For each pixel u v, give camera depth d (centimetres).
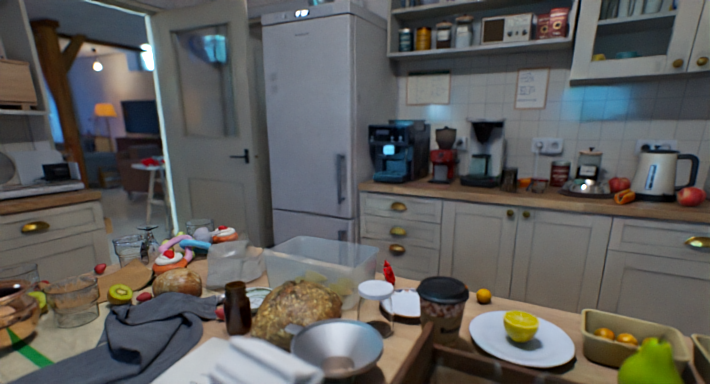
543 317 73.1
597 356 59.0
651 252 160.2
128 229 447.1
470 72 233.1
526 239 182.9
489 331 67.0
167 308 71.5
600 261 169.9
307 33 206.2
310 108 216.2
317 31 203.1
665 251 157.9
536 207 177.5
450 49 213.1
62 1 497.7
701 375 56.3
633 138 202.1
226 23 246.0
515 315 64.0
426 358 54.1
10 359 61.1
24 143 216.3
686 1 156.9
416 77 249.1
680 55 160.9
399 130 206.8
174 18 266.2
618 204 163.6
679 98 190.3
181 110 284.6
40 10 543.4
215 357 60.9
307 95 215.2
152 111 808.9
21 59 198.7
